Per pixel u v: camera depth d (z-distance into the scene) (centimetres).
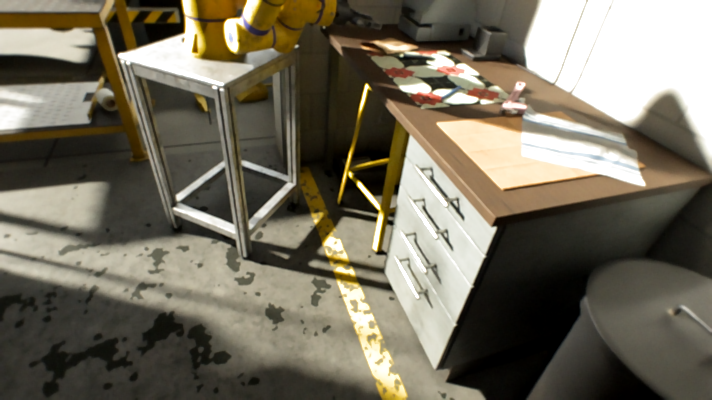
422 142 97.5
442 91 120.7
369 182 202.5
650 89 106.2
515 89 122.6
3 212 167.0
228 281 148.6
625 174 90.6
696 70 95.5
